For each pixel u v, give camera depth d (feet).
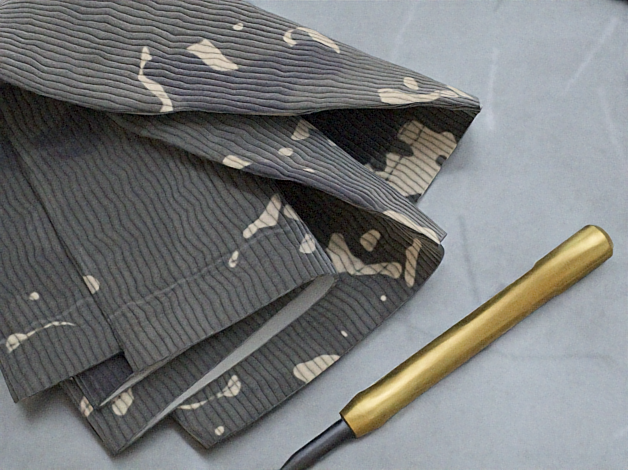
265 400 1.213
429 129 1.317
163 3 1.292
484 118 1.335
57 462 1.228
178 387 1.206
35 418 1.243
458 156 1.322
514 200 1.304
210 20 1.289
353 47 1.308
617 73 1.348
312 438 1.229
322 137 1.262
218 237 1.222
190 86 1.241
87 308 1.219
